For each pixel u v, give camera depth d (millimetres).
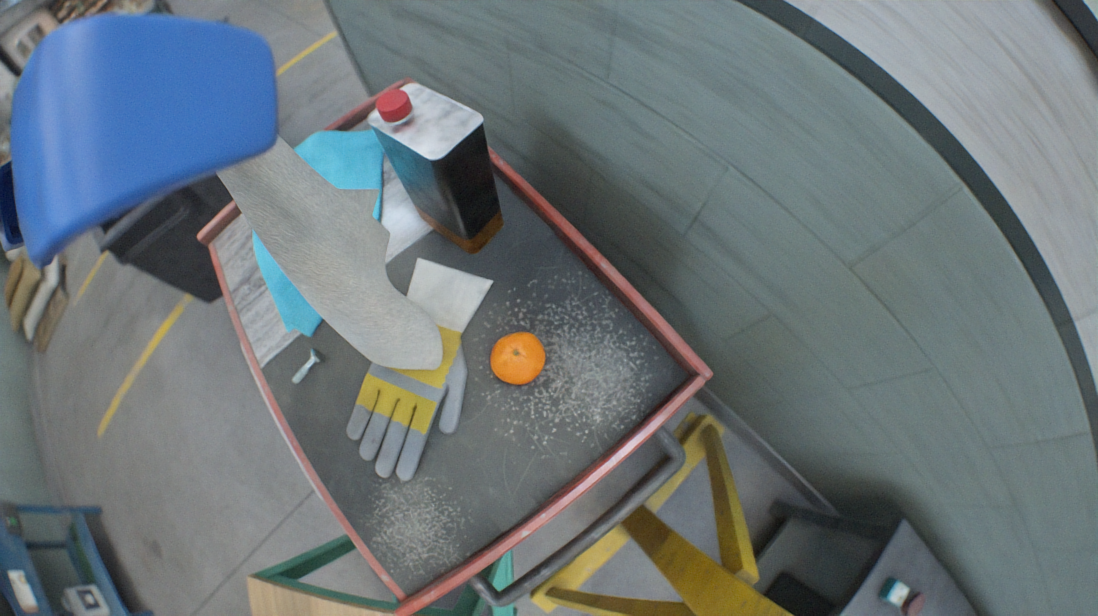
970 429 361
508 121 845
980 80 147
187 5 2900
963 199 234
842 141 324
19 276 1021
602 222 897
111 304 1417
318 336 460
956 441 401
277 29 2137
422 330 379
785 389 788
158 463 1156
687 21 356
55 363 1290
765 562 945
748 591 369
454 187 354
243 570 1037
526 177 1010
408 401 424
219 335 1352
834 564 914
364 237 342
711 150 493
